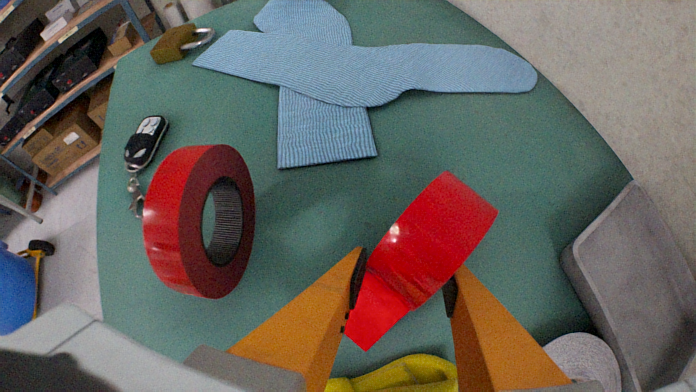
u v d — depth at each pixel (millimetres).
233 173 141
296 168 189
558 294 132
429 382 119
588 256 136
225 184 144
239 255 149
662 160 128
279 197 180
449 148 185
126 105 251
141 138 203
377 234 163
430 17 266
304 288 152
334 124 199
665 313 103
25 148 1070
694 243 106
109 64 1032
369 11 278
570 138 180
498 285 141
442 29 253
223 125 216
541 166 172
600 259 134
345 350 134
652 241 129
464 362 70
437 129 194
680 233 120
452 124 195
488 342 61
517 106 199
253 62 245
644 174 149
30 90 958
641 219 137
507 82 207
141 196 187
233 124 215
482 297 84
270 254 163
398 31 255
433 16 267
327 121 201
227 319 146
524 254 146
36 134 1073
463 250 95
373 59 229
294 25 269
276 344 63
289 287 153
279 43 251
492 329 66
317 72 222
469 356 66
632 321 110
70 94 1007
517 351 55
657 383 82
